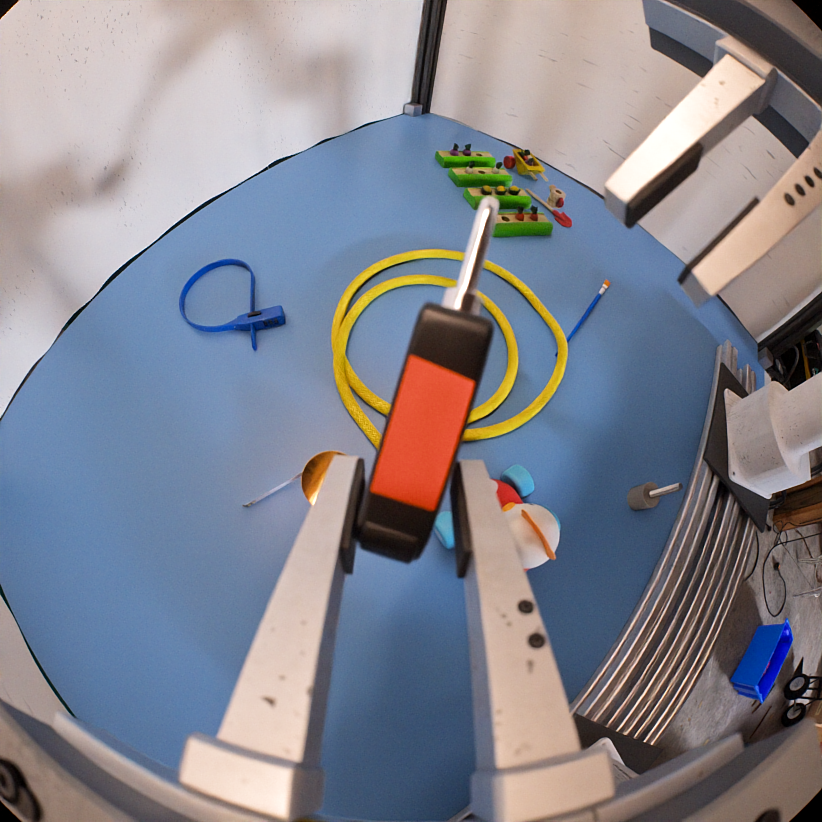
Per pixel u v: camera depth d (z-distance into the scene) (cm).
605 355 36.8
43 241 21.9
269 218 40.7
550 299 39.0
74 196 22.7
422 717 21.9
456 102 54.2
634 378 36.1
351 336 34.5
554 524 21.4
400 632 24.9
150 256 37.4
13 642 13.9
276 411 31.0
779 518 115.6
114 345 32.0
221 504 27.4
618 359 36.9
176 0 11.0
